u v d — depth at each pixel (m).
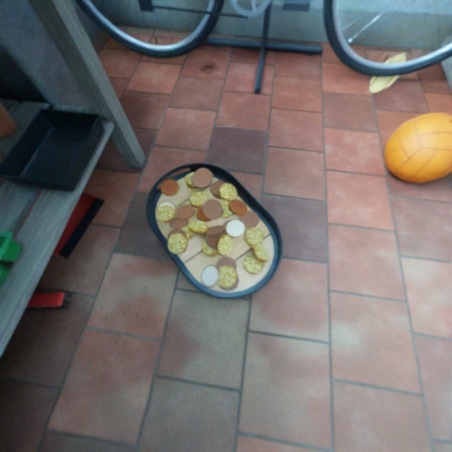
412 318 0.665
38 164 0.622
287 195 0.839
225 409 0.578
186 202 0.805
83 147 0.586
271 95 1.069
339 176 0.873
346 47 0.986
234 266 0.705
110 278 0.716
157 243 0.763
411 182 0.861
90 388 0.598
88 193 0.821
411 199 0.830
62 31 0.491
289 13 1.153
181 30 1.285
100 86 0.602
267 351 0.632
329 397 0.588
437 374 0.609
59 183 0.538
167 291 0.699
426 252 0.747
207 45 1.233
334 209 0.814
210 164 0.818
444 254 0.744
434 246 0.756
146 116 1.010
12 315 0.466
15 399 0.590
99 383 0.602
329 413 0.575
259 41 1.192
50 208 0.568
